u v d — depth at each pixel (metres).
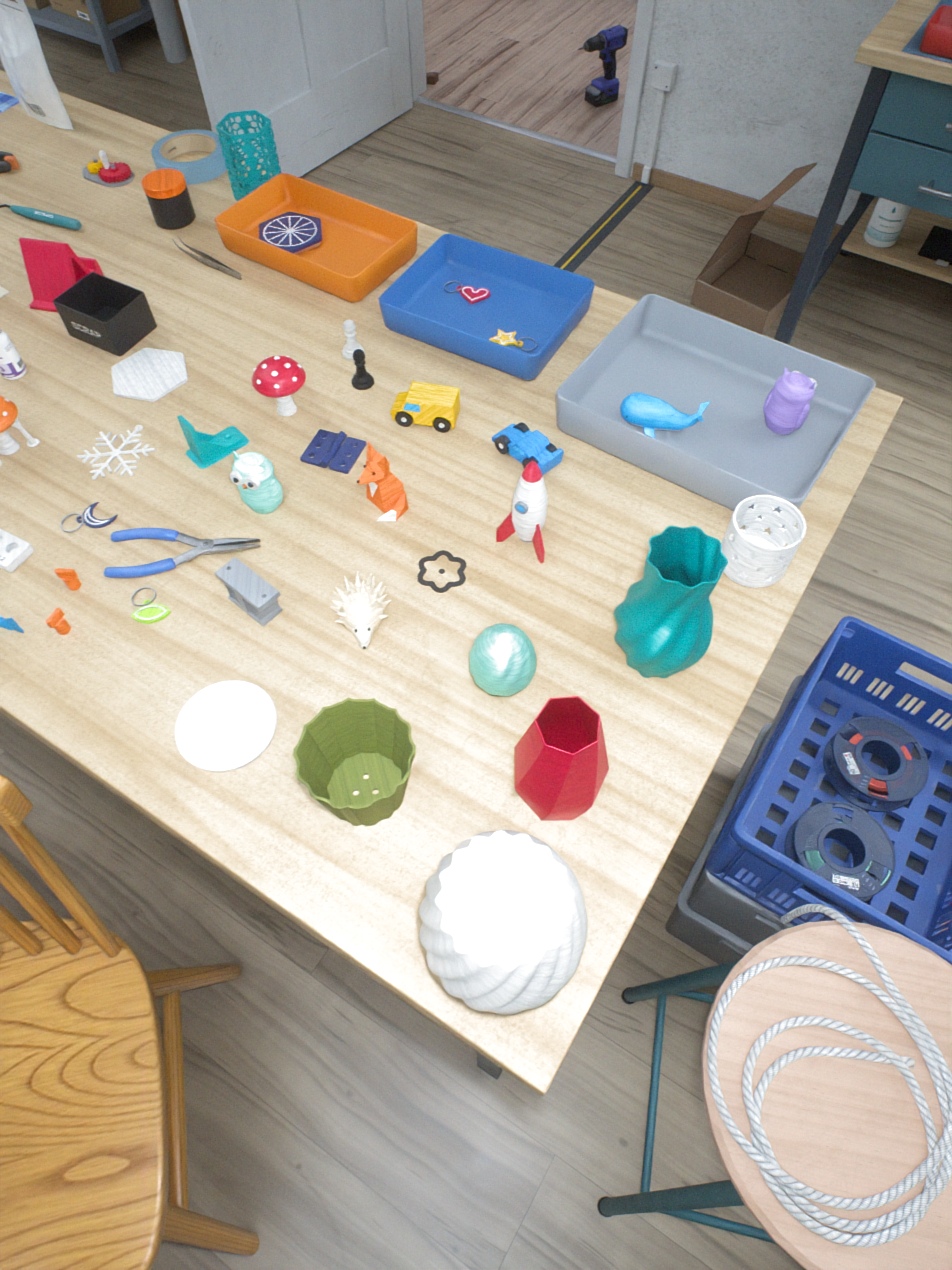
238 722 0.687
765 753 1.208
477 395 0.908
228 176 1.160
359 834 0.636
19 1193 0.881
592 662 0.719
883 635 1.168
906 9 1.722
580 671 0.714
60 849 1.548
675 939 1.450
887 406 0.893
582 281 0.963
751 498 0.740
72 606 0.756
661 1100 1.316
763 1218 0.715
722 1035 0.791
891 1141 0.742
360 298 0.993
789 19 2.250
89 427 0.885
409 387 0.916
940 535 1.946
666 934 1.455
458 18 3.526
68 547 0.794
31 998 0.988
